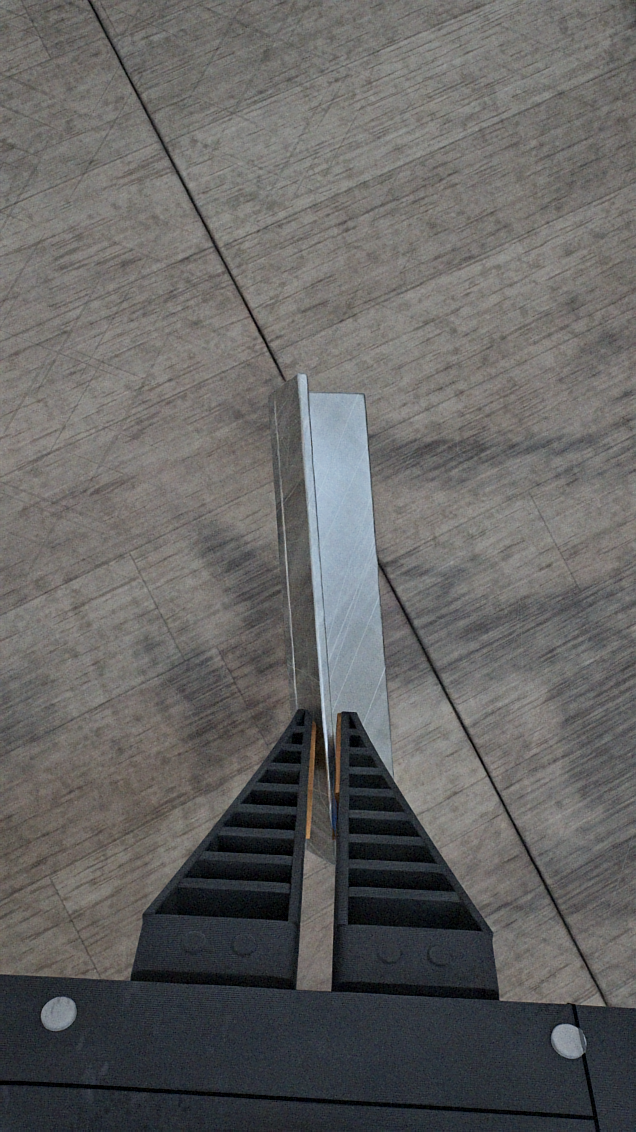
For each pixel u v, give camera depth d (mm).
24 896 333
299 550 247
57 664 341
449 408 364
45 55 357
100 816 338
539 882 355
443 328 367
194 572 349
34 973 332
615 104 382
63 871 336
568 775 359
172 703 344
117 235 355
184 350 355
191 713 345
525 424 367
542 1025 157
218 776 344
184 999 158
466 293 369
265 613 350
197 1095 145
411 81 373
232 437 354
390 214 368
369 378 362
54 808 337
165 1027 154
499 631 360
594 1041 155
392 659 354
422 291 367
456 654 357
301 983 342
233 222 361
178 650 346
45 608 342
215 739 345
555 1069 151
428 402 364
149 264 356
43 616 341
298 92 367
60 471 346
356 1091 146
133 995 158
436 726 354
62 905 335
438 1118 143
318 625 240
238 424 355
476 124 375
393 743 352
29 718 338
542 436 368
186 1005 157
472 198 372
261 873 197
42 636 341
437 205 370
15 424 346
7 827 335
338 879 192
